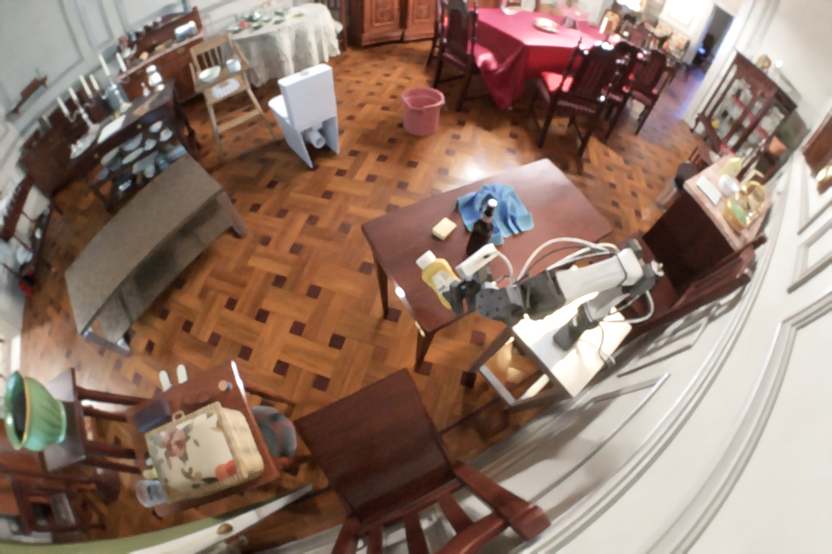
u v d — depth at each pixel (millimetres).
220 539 459
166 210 1388
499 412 1461
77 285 1132
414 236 1007
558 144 2473
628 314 1271
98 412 745
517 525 392
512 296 550
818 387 162
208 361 1471
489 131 2464
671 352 873
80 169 1289
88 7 953
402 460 950
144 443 661
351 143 2291
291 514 1161
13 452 576
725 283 749
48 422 379
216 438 594
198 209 1414
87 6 931
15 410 304
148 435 573
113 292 1152
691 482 278
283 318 1620
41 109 1349
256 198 1999
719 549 132
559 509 486
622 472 420
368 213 1971
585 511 386
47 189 1901
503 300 550
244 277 1717
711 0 3020
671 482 317
